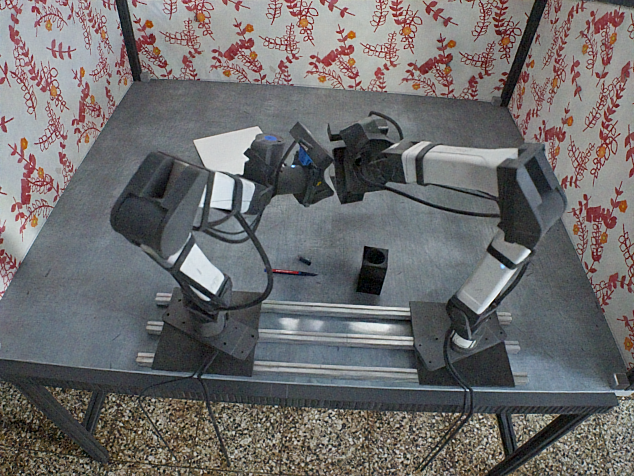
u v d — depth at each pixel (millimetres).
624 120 981
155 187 607
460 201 1260
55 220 1114
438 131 1495
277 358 900
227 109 1506
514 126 1555
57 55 1097
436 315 962
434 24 1457
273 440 1546
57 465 1422
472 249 1137
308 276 1046
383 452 1539
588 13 1127
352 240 1132
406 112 1563
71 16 1141
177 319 904
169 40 1518
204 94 1564
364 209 1212
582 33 1157
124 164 1280
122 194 586
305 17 1454
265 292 737
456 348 888
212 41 1520
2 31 876
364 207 1217
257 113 1499
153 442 1508
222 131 1417
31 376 834
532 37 1442
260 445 1531
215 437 1538
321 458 1514
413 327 938
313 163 901
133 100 1516
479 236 1170
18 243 1000
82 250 1054
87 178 1230
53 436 1487
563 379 900
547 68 1349
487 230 1188
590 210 1102
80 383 852
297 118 1493
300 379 872
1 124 908
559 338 969
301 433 1569
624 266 960
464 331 831
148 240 571
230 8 1436
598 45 1084
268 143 818
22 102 974
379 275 968
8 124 932
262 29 1487
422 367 876
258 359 895
